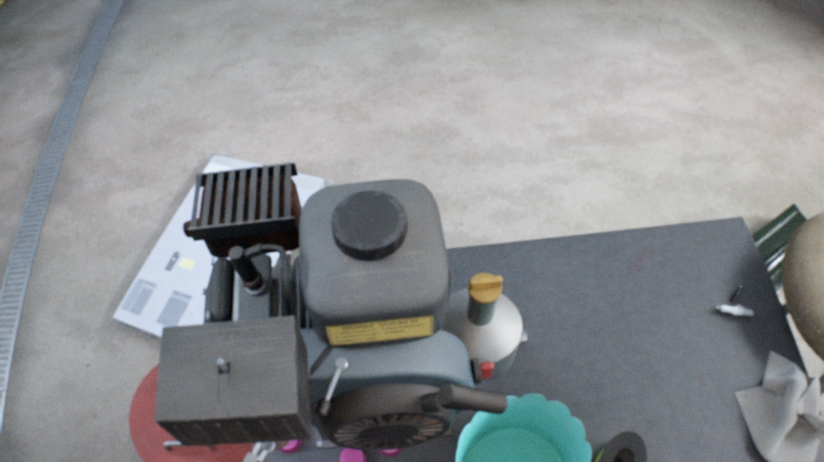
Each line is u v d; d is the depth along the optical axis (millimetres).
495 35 2526
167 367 521
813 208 1950
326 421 672
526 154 2113
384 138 2174
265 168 726
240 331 542
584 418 939
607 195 1999
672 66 2409
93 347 1709
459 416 951
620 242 1137
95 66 2529
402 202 645
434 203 657
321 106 2284
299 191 1985
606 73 2374
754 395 938
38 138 2272
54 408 1588
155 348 1709
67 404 1597
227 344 534
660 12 2657
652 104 2264
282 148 2161
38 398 1604
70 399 1607
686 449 895
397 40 2516
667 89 2319
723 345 1000
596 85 2329
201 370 519
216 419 496
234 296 676
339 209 609
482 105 2264
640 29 2565
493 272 1107
